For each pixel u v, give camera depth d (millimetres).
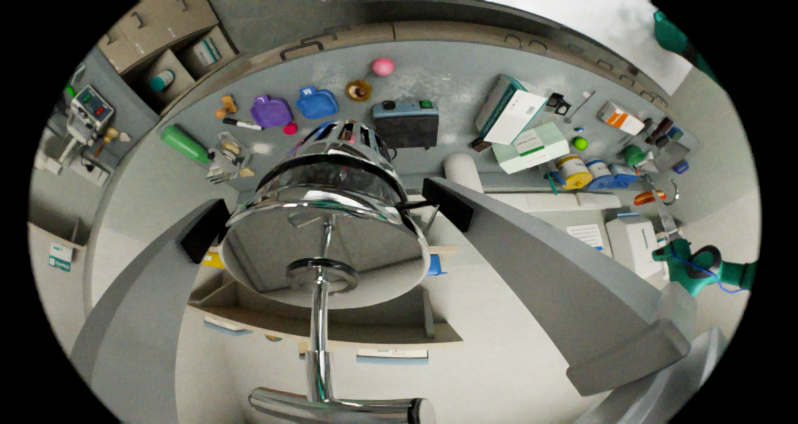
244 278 61
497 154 572
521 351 491
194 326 453
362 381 500
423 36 317
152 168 359
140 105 216
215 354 483
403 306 610
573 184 608
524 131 506
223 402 337
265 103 360
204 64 507
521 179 738
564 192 717
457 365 503
